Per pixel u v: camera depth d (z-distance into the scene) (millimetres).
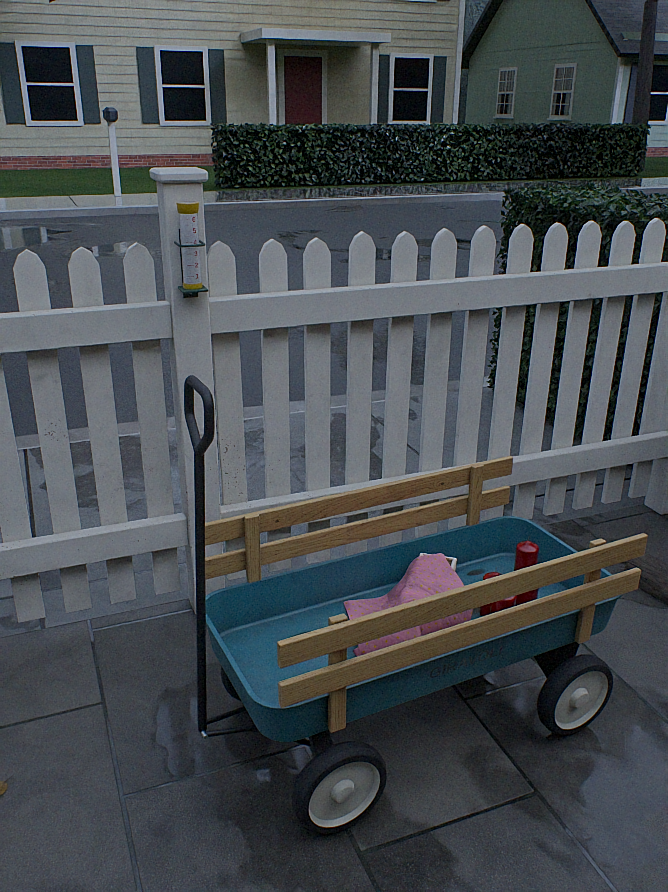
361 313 2078
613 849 1538
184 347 1921
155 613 2236
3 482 1935
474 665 1614
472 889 1457
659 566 2347
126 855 1517
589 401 2551
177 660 2049
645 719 1864
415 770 1716
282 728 1445
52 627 2174
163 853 1522
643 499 2907
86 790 1660
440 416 2342
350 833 1568
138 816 1601
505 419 2438
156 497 2103
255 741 1790
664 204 3174
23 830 1568
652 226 2371
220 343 2007
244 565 1765
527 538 2048
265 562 1788
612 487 2725
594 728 1836
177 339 1907
